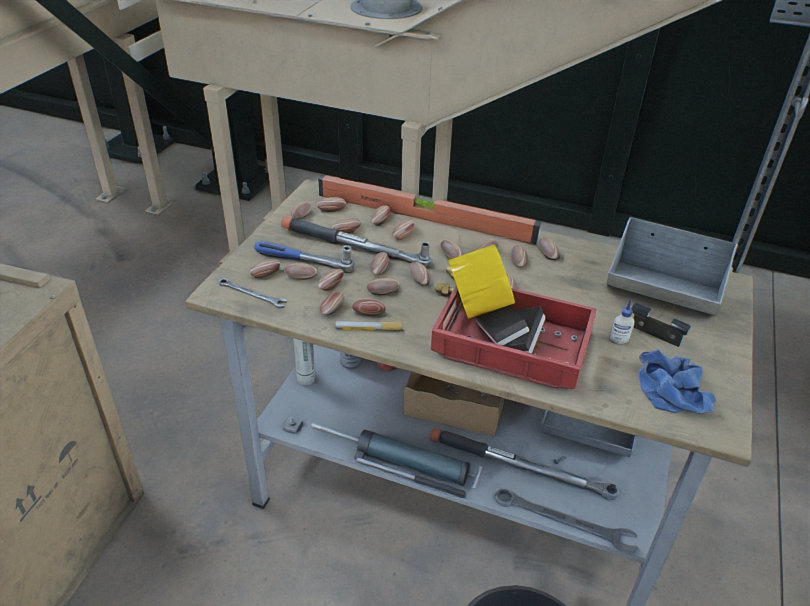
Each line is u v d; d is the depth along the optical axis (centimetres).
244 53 252.3
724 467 229.9
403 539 207.3
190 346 268.1
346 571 199.1
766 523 214.1
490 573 199.6
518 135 325.5
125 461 203.7
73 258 309.3
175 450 230.3
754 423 244.7
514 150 330.5
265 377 256.5
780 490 223.5
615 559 203.8
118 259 309.4
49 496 176.7
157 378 254.9
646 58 280.0
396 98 241.4
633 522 178.3
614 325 152.2
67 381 174.5
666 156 306.9
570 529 176.4
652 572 167.0
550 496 183.8
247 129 343.2
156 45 284.3
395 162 357.4
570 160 323.6
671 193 315.7
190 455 228.9
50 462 174.5
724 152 297.2
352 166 359.5
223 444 232.6
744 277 173.9
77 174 364.9
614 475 189.3
